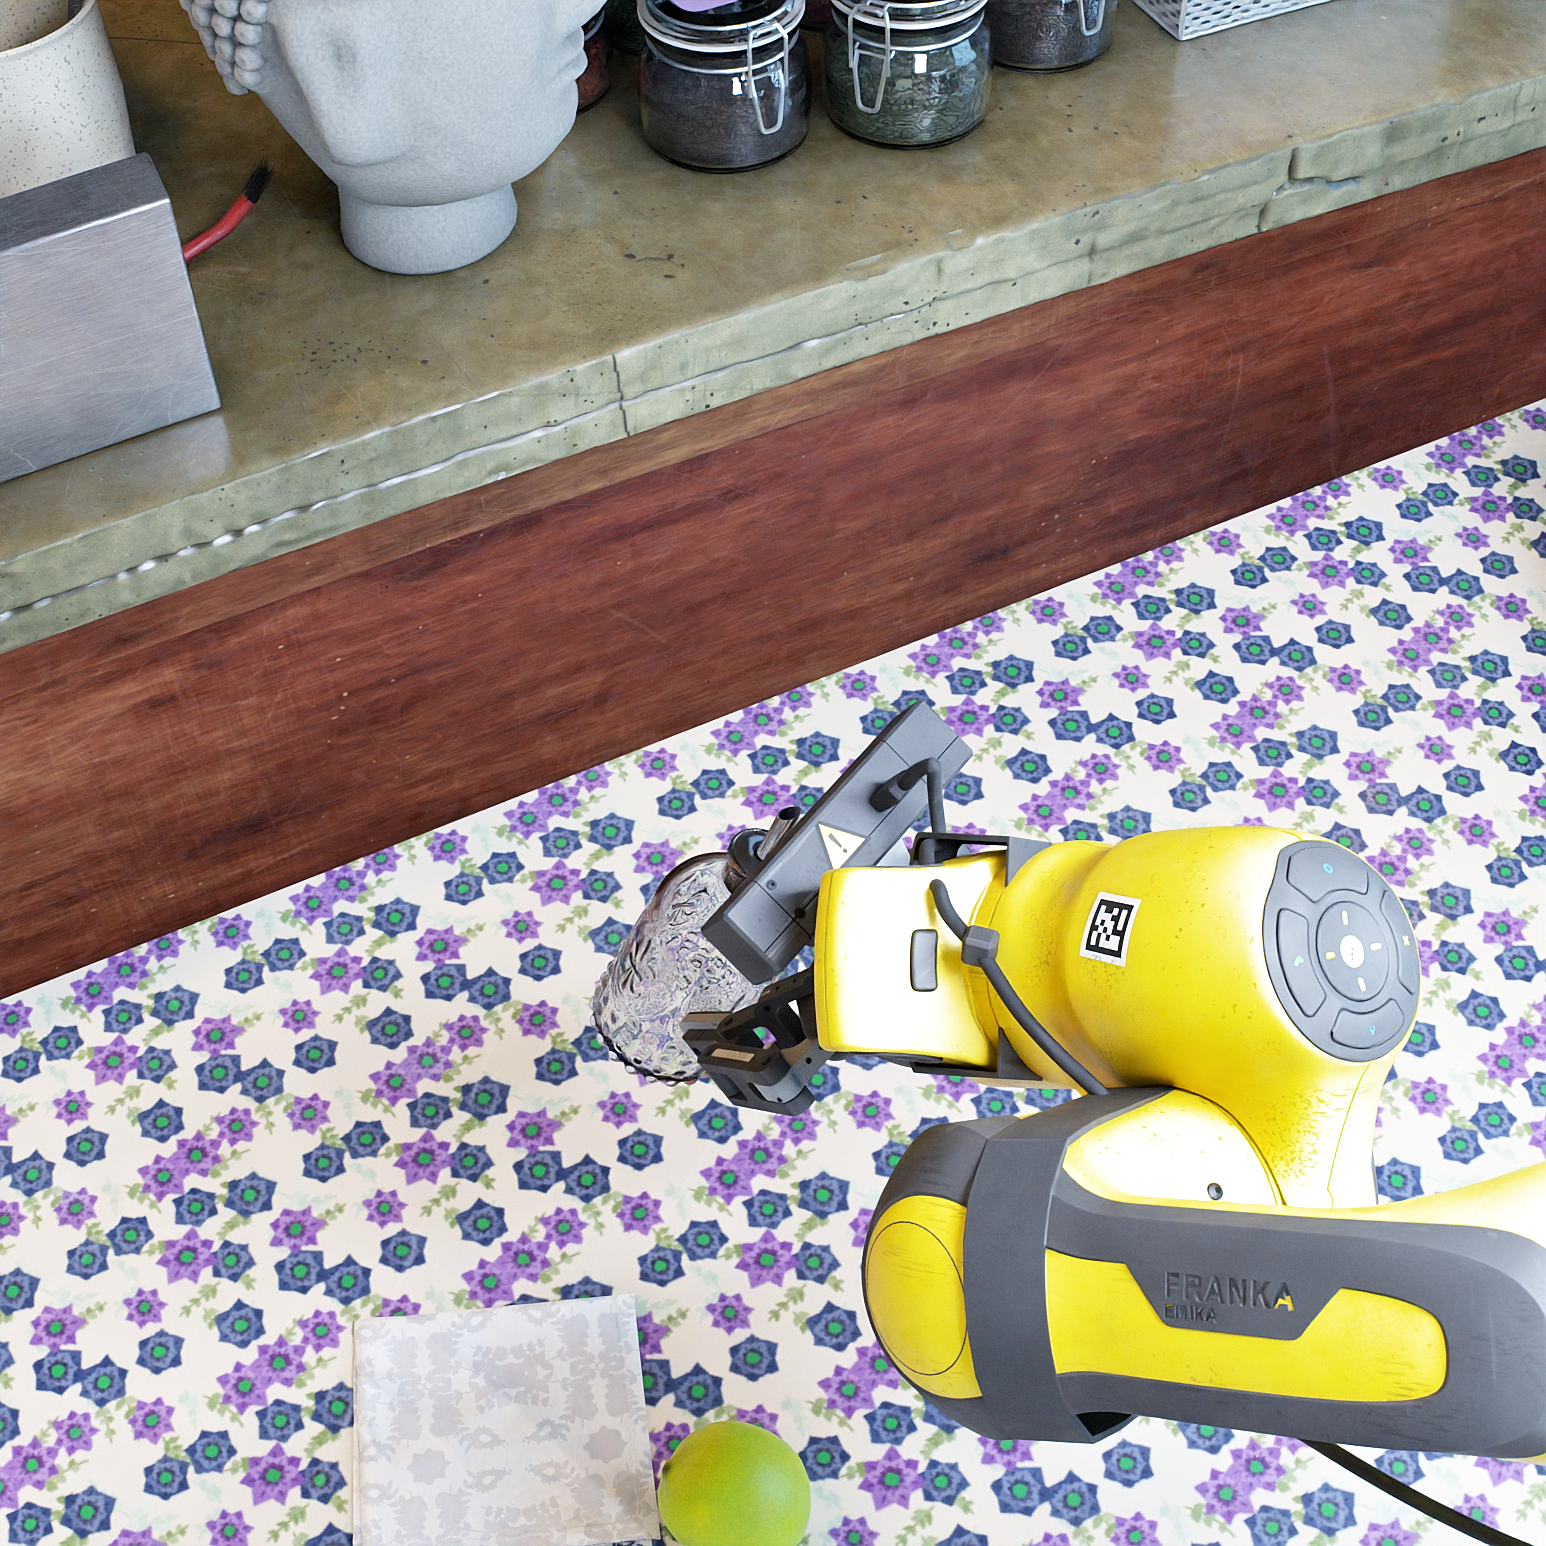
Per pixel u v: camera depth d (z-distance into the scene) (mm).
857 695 1397
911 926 785
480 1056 1236
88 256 1171
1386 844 1313
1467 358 1790
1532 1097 1199
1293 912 686
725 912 813
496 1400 1100
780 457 1527
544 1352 1117
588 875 1314
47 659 1342
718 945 830
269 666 1454
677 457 1460
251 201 1367
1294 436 1762
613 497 1484
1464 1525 662
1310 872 697
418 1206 1177
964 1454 1081
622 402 1342
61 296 1180
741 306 1329
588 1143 1199
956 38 1376
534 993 1262
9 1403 1105
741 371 1364
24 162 1317
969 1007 787
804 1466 1079
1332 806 1332
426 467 1309
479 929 1291
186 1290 1146
